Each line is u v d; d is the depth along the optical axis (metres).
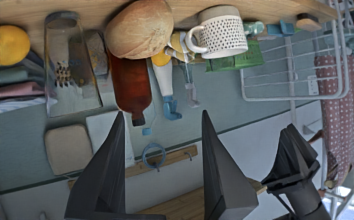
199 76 0.834
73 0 0.231
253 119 0.987
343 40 0.474
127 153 0.660
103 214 0.100
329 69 0.664
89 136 0.615
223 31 0.335
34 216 0.563
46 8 0.229
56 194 0.600
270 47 1.044
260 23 0.461
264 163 1.043
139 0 0.262
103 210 0.114
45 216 0.569
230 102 0.914
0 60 0.222
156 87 0.751
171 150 0.787
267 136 1.044
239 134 0.946
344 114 0.710
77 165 0.578
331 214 1.735
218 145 0.132
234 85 0.922
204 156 0.155
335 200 1.704
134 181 0.723
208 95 0.857
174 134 0.790
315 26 0.433
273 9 0.382
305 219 0.290
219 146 0.131
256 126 0.999
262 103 1.016
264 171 1.047
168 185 0.786
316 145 1.330
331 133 0.682
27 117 0.557
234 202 0.105
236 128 0.935
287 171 0.314
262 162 1.034
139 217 0.099
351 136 0.732
